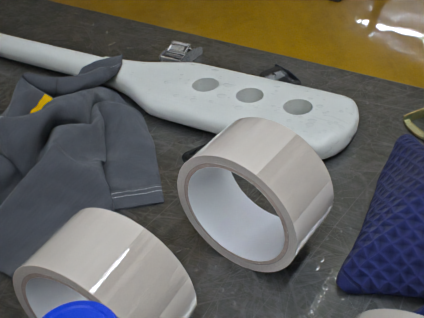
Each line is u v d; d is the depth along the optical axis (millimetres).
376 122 523
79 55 619
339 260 400
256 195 460
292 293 381
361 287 369
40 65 648
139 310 291
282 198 341
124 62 598
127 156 504
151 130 545
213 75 562
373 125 519
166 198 467
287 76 590
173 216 450
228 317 371
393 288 362
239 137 365
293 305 374
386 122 521
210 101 527
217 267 405
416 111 514
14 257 426
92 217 320
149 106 544
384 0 2786
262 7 2848
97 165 467
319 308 370
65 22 759
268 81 547
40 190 449
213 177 415
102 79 569
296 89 531
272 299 379
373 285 366
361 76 587
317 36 2555
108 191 460
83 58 614
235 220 421
